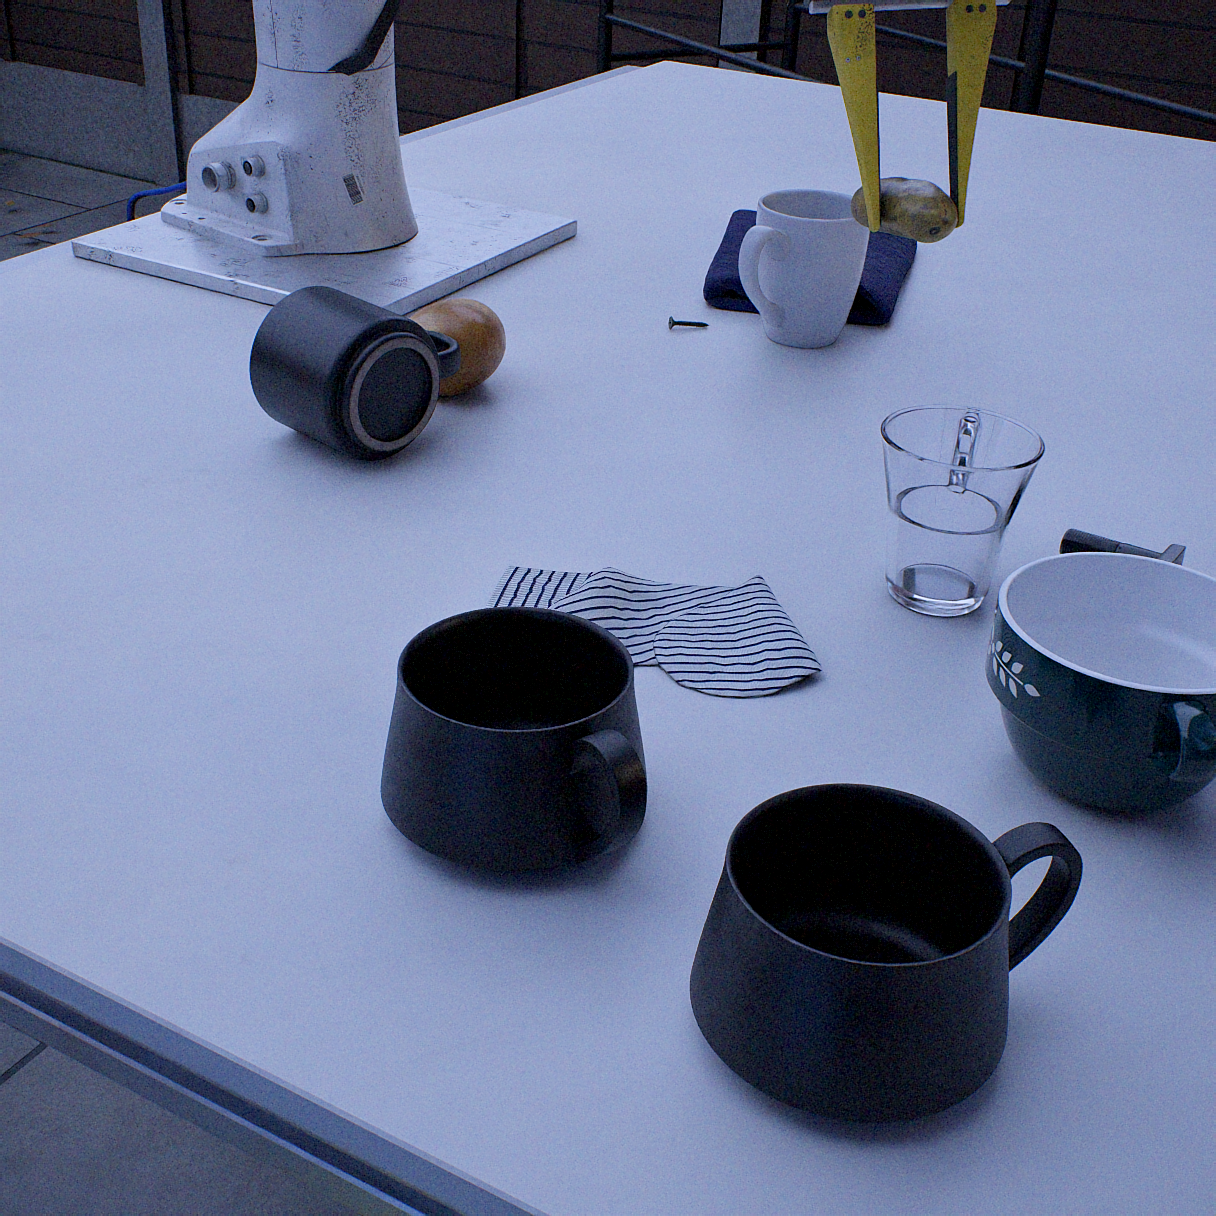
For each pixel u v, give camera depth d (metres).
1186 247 1.436
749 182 1.575
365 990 0.563
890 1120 0.502
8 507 0.883
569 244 1.365
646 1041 0.546
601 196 1.506
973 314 1.245
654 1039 0.547
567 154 1.644
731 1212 0.485
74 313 1.163
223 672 0.742
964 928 0.565
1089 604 0.724
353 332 0.907
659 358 1.131
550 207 1.465
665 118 1.812
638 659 0.764
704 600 0.818
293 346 0.923
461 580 0.830
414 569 0.839
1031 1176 0.502
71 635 0.766
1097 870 0.639
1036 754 0.664
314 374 0.910
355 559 0.846
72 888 0.604
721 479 0.954
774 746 0.707
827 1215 0.486
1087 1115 0.525
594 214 1.451
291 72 1.213
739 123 1.805
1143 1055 0.550
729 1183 0.495
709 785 0.679
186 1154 1.611
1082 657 0.728
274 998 0.557
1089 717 0.627
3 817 0.640
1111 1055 0.550
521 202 1.476
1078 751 0.637
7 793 0.654
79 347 1.103
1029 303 1.275
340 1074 0.528
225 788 0.663
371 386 0.922
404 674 0.616
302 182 1.240
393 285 1.204
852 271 1.129
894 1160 0.505
